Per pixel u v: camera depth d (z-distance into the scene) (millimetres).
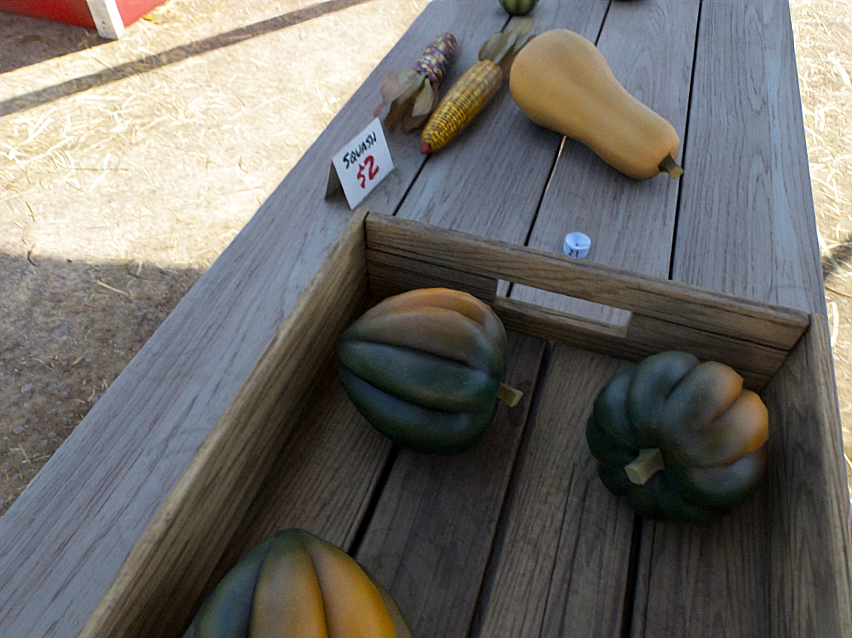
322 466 449
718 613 385
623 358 514
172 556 343
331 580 295
